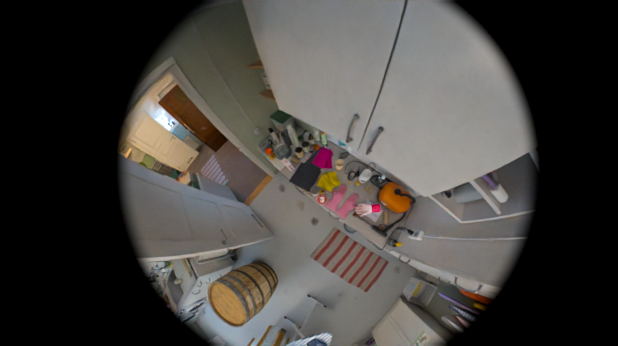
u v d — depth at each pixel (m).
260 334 0.654
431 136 0.227
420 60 0.123
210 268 0.772
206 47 0.289
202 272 0.628
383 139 0.357
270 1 0.108
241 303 0.503
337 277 1.303
